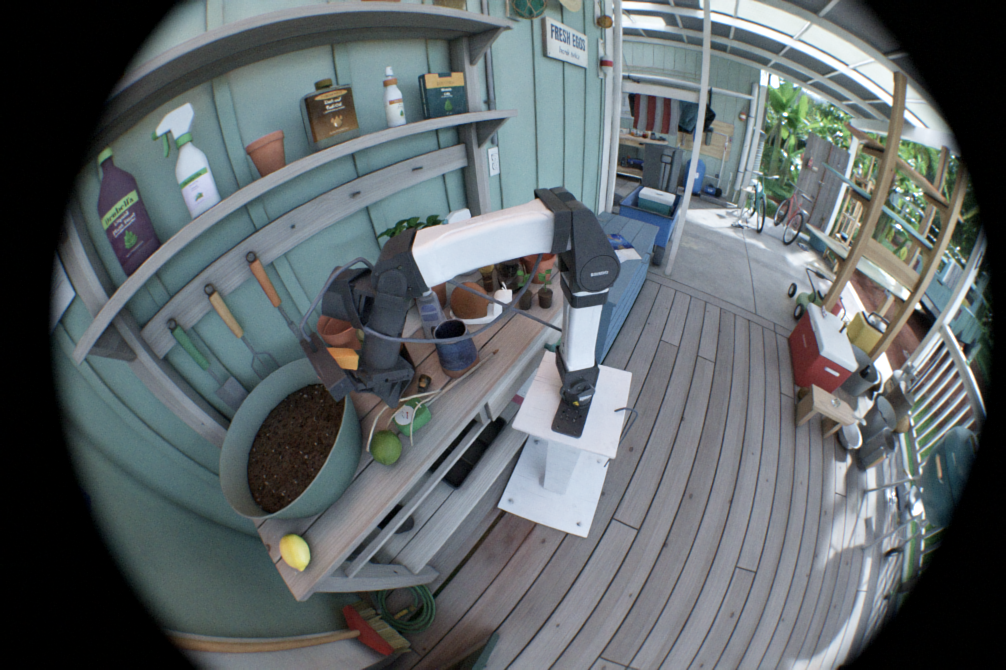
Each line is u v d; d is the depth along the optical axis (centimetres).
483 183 91.6
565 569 88.9
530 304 77.0
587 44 110.8
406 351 57.7
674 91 138.7
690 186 176.6
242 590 26.1
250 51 16.6
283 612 32.1
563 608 75.7
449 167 80.1
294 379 50.6
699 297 212.8
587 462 124.3
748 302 205.9
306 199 51.2
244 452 37.2
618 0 102.6
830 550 54.0
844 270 120.4
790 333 174.4
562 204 28.9
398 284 30.3
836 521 64.1
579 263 32.6
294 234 48.8
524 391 125.1
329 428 44.8
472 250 31.1
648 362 167.6
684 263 252.5
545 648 62.0
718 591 66.7
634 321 195.3
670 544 90.1
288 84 32.2
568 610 74.8
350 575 38.2
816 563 53.5
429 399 58.1
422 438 51.3
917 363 72.4
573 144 148.2
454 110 62.2
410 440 50.9
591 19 102.5
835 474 84.8
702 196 414.2
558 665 55.2
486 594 81.6
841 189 234.6
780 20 74.4
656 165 367.6
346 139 42.0
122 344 13.8
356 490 42.3
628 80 377.9
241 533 46.5
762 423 124.8
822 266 263.0
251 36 12.8
